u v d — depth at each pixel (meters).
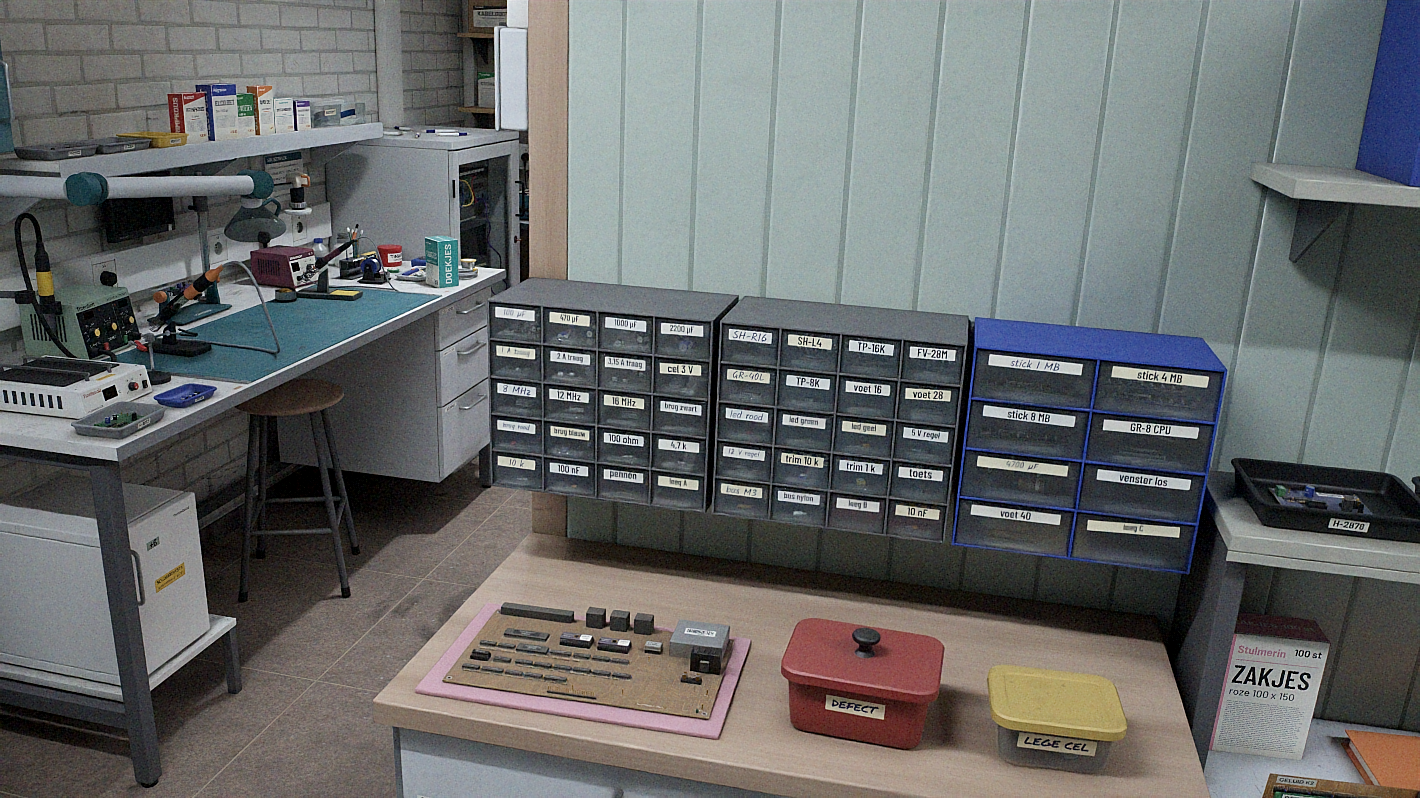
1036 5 1.295
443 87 4.797
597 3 1.406
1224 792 1.307
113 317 2.722
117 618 2.265
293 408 3.068
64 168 2.474
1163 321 1.367
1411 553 1.176
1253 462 1.350
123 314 2.760
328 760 2.520
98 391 2.281
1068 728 1.105
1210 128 1.292
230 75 3.402
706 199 1.449
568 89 1.448
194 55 3.231
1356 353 1.327
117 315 2.737
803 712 1.177
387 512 3.844
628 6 1.399
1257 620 1.370
